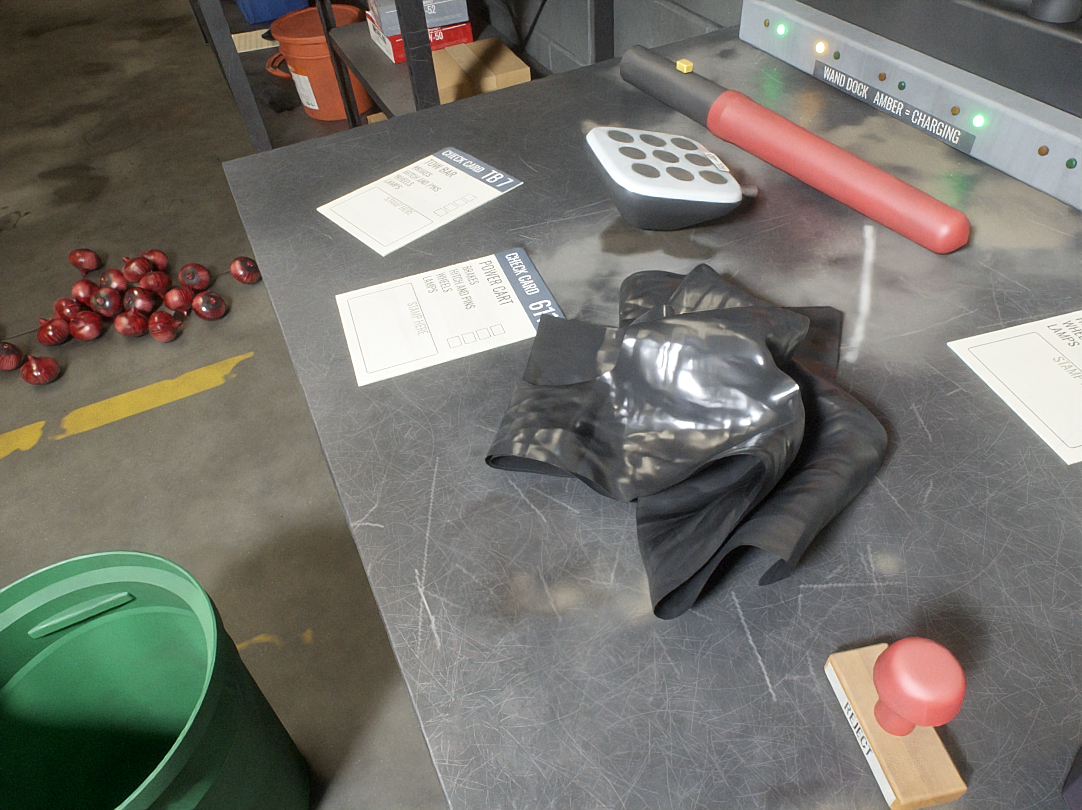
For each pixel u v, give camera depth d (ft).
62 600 3.050
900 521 1.268
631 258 1.857
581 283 1.800
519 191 2.124
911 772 0.953
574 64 5.304
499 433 1.406
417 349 1.662
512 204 2.077
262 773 3.133
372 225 2.041
